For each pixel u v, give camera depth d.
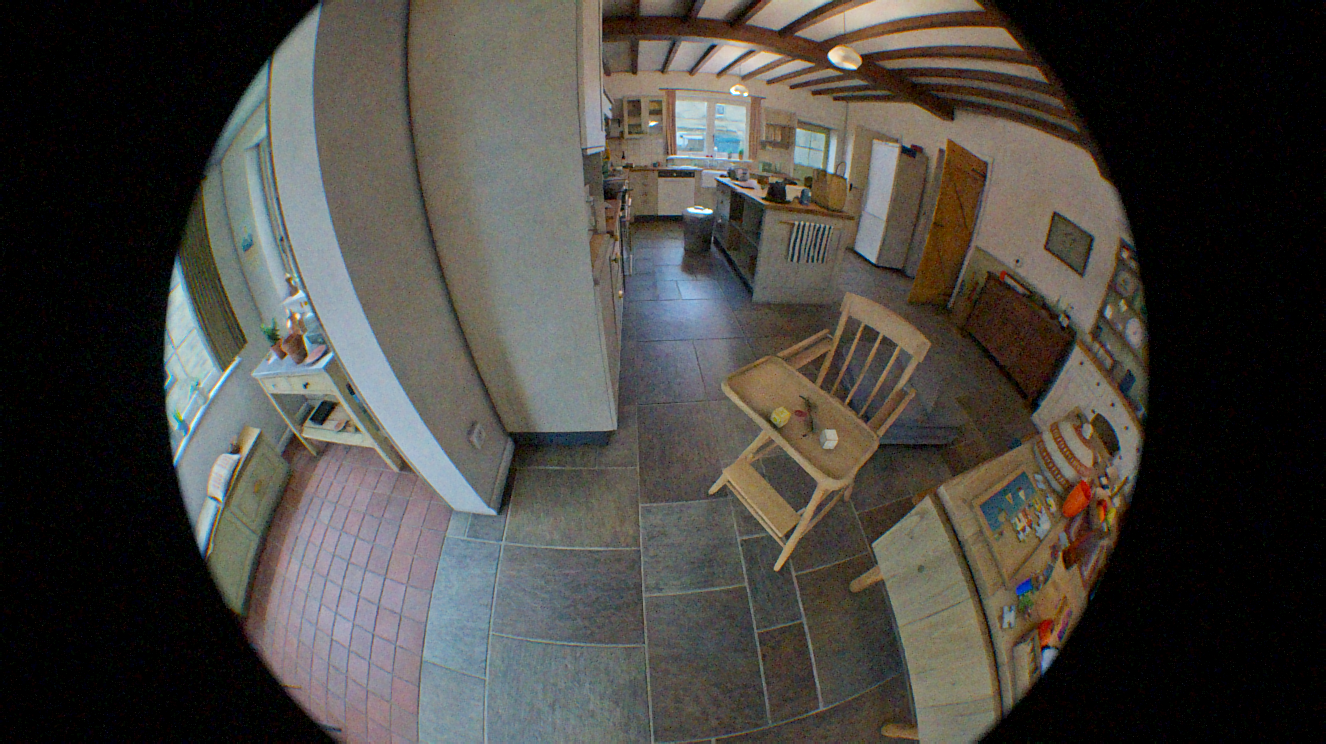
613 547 1.205
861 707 0.541
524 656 0.802
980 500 0.480
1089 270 0.787
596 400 1.419
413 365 0.828
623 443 1.640
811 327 2.510
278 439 1.259
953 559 0.436
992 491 0.487
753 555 1.159
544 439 1.585
